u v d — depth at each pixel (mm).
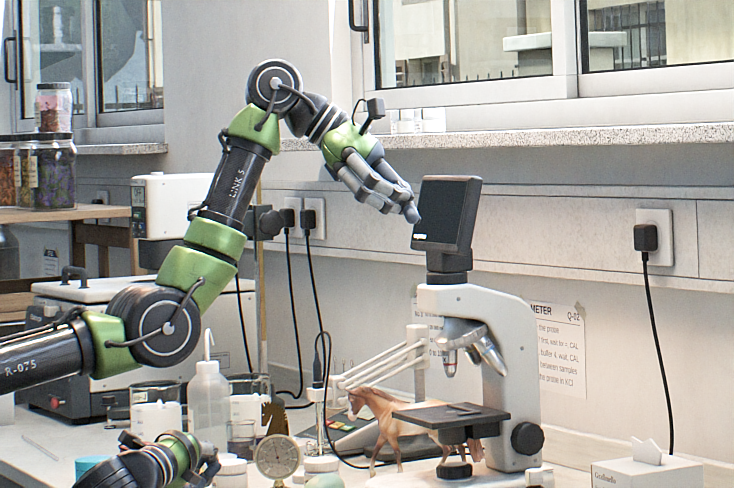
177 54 4370
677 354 2664
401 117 3227
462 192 2481
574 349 2895
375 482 2500
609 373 2814
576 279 2890
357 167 2257
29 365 2080
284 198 3714
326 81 3660
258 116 2268
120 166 4739
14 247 4605
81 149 4638
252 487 2762
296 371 3716
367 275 3516
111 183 4667
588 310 2862
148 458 2220
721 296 2573
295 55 3786
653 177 2709
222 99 4130
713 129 2389
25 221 3963
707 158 2597
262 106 2274
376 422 3038
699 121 2678
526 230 2930
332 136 2283
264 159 2285
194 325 2188
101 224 4742
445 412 2519
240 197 2257
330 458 2748
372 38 3598
